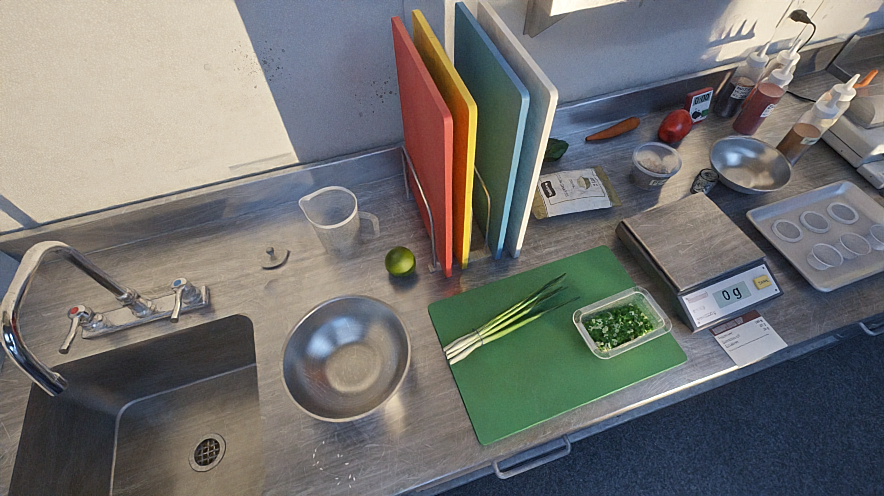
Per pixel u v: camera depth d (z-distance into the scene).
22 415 0.830
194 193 1.017
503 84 0.683
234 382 1.127
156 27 0.744
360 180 1.144
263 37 0.812
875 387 1.704
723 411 1.663
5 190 0.888
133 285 0.991
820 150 1.203
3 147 0.820
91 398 1.001
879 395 1.686
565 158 1.202
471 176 0.734
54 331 0.929
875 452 1.572
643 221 0.989
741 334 0.896
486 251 1.021
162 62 0.791
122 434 1.059
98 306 0.962
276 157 1.039
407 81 0.783
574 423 0.804
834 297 0.943
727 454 1.577
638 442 1.605
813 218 1.066
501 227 0.894
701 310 0.892
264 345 0.902
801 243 1.024
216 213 1.076
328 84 0.931
